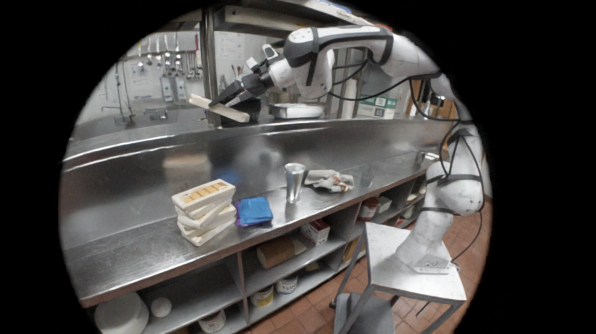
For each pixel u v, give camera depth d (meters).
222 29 0.608
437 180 0.558
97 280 0.497
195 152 0.708
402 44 0.346
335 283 1.559
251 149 0.830
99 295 0.464
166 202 0.741
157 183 0.686
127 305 0.740
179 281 0.964
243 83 0.502
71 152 0.526
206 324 0.971
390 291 0.624
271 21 0.584
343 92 0.957
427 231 0.608
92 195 0.574
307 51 0.371
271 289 1.142
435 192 0.580
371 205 1.351
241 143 0.791
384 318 0.992
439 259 0.635
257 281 0.986
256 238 0.704
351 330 0.945
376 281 0.633
